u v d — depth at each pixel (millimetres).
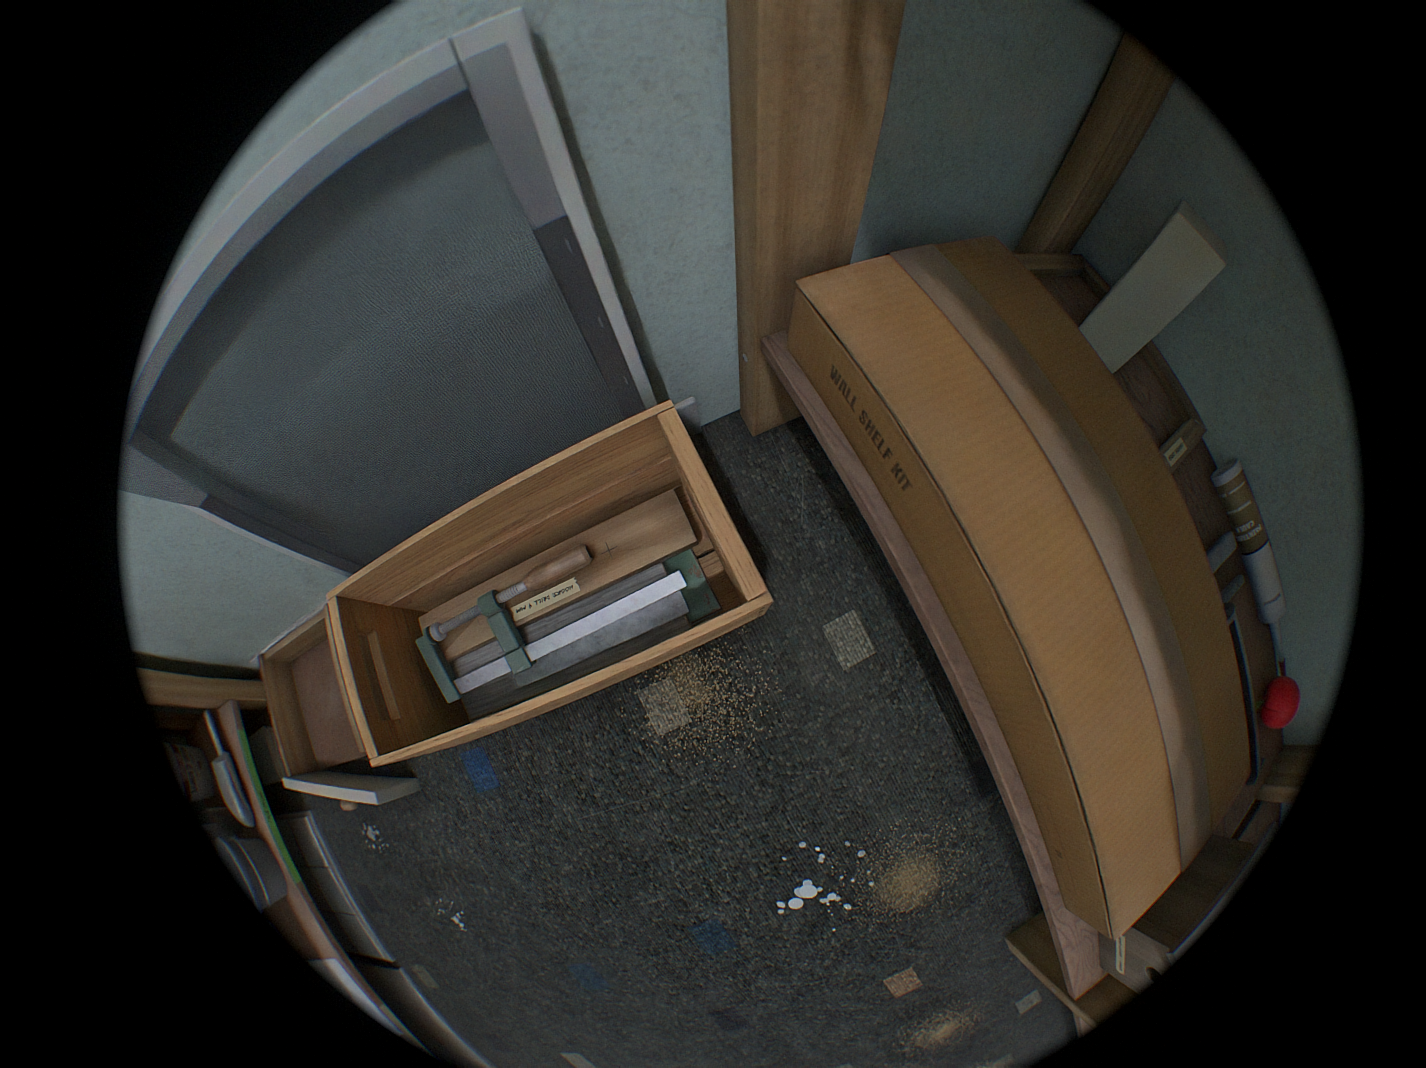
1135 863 157
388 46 61
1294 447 201
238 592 284
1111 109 182
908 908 384
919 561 308
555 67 124
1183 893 132
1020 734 243
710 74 162
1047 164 299
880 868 406
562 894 396
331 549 304
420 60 74
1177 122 148
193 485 138
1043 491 237
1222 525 310
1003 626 228
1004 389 255
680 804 438
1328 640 157
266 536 234
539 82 118
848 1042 300
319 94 57
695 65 153
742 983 354
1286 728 214
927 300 277
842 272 284
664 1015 330
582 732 462
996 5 113
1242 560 296
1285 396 196
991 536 230
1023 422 250
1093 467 239
